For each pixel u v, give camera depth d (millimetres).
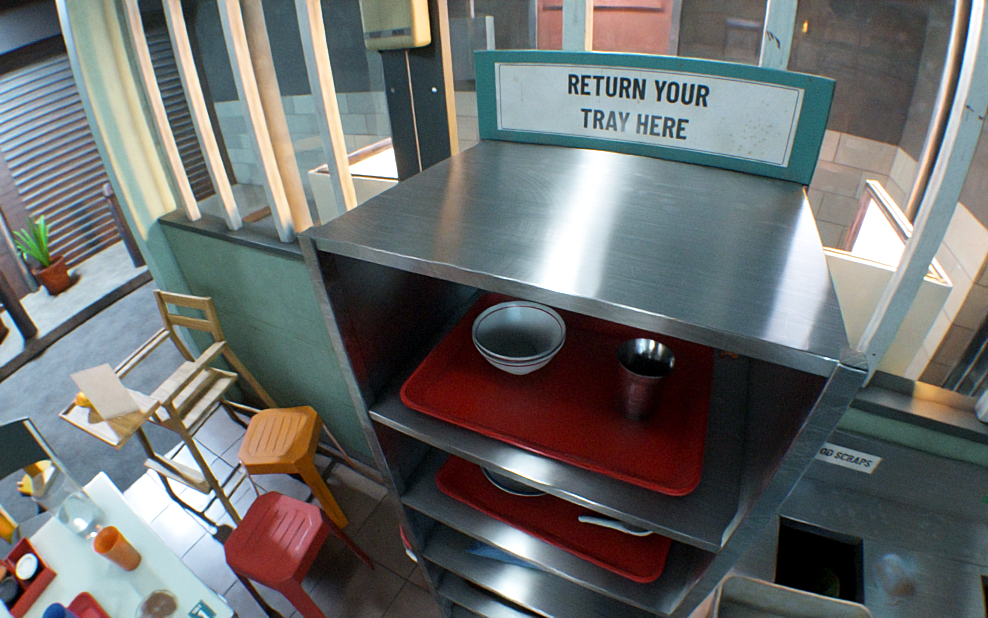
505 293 373
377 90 3615
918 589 599
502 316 702
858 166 2297
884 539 699
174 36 1034
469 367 684
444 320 782
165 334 1633
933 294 717
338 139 1010
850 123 2192
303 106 4093
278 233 1382
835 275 809
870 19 1816
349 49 3491
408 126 842
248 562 1143
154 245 1652
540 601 816
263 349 1789
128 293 3368
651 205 483
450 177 583
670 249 396
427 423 599
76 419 1219
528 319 705
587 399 620
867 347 681
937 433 653
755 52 2250
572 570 646
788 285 342
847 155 2299
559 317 665
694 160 607
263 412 1637
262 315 1613
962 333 1345
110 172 1438
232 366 2121
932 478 686
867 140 2189
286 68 3908
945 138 476
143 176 1527
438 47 719
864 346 691
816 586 938
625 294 338
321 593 1476
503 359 602
